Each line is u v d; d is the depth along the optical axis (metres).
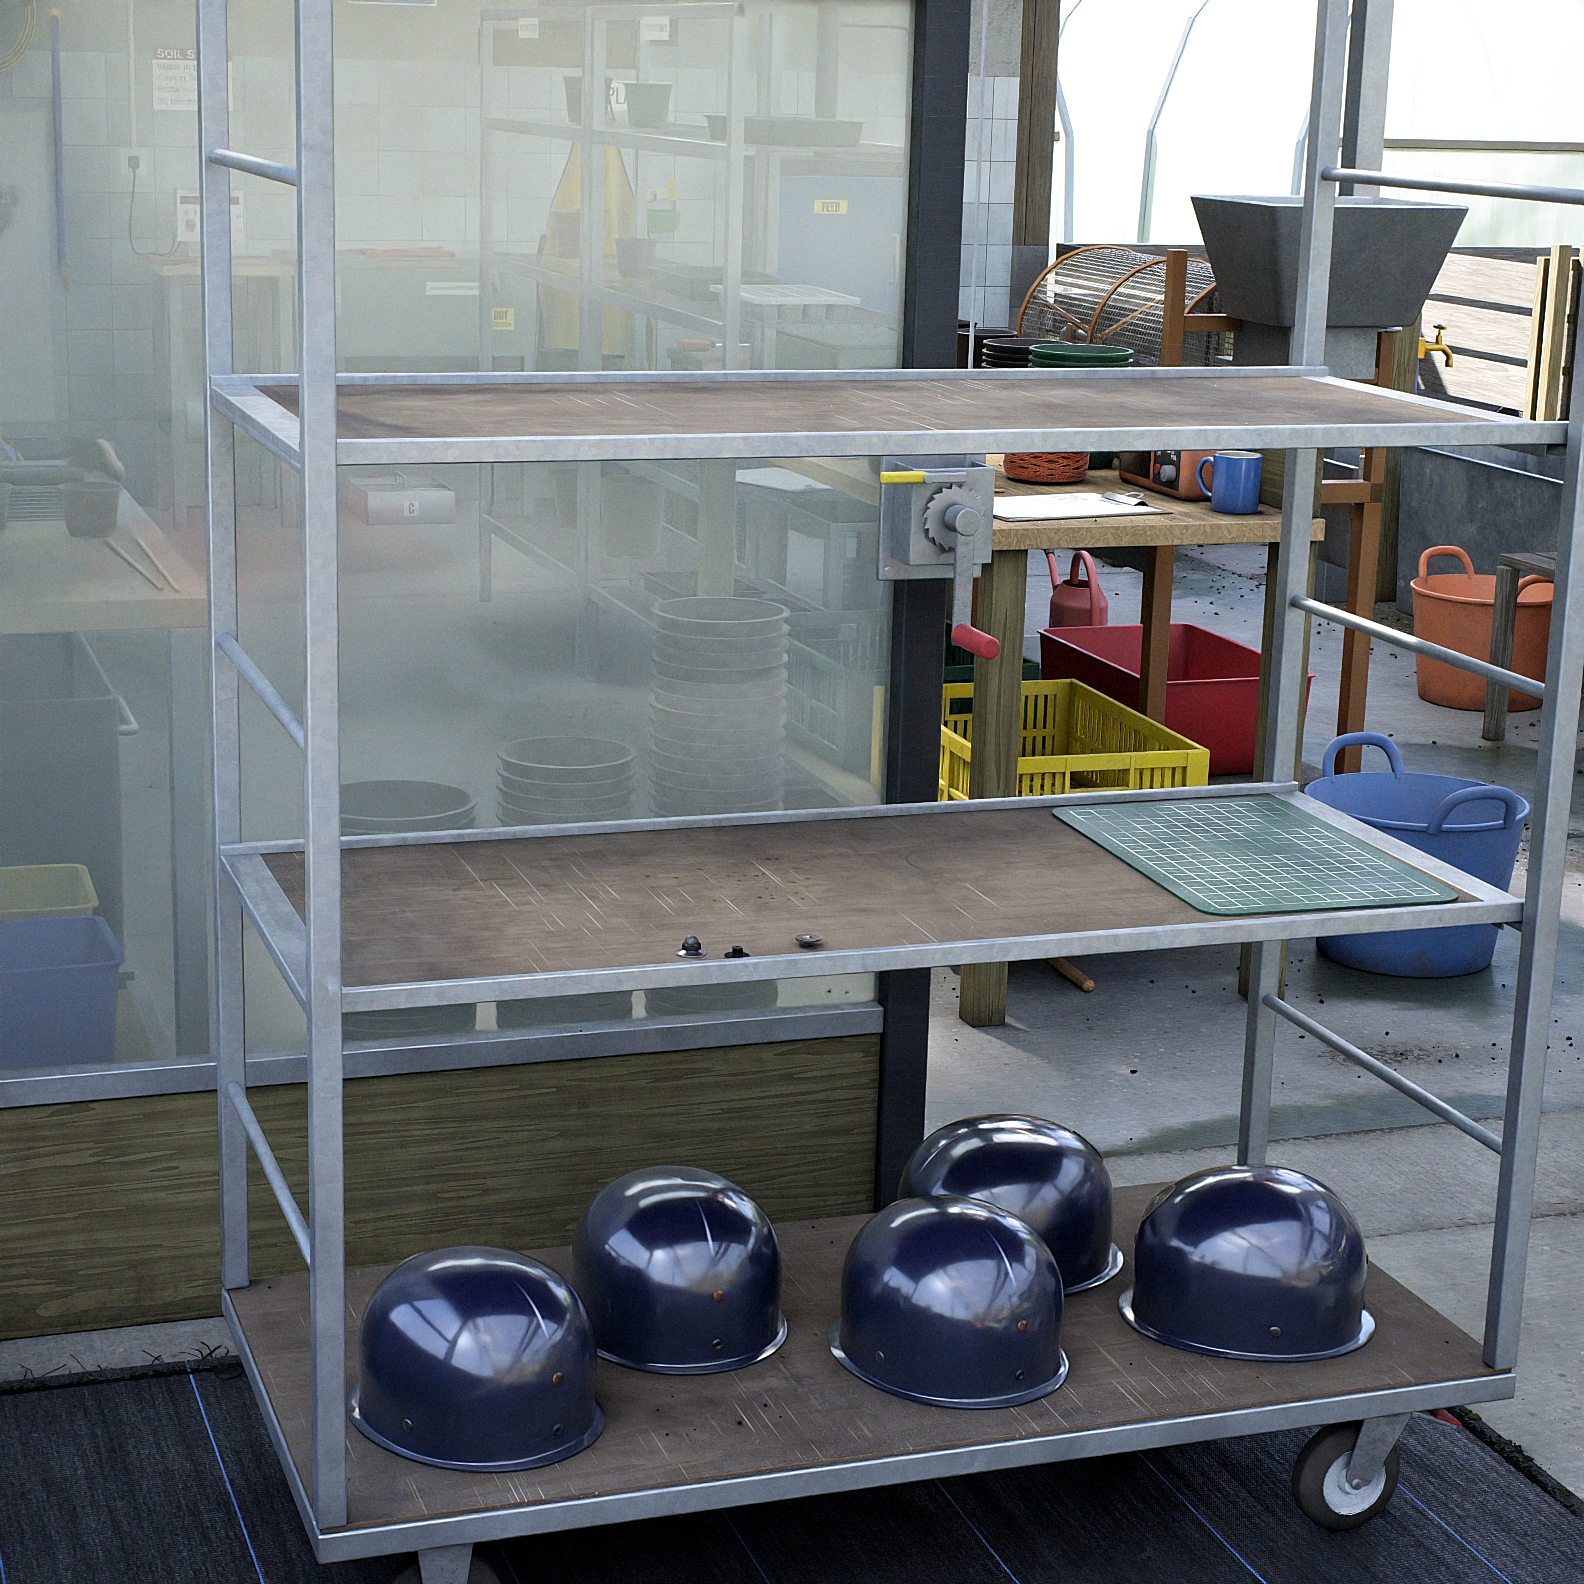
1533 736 7.134
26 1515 3.165
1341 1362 3.178
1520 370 10.455
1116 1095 4.559
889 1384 3.079
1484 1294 3.853
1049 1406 3.054
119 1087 3.553
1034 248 10.845
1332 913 3.008
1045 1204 3.304
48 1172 3.556
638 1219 3.126
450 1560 2.851
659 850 3.212
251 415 2.788
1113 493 4.954
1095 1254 3.361
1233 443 2.833
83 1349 3.572
